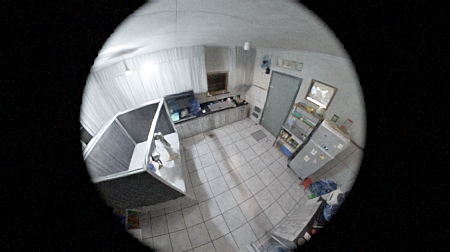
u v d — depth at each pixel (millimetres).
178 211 1431
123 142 1476
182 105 2959
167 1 254
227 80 3171
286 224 1017
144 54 1425
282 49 1747
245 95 3942
